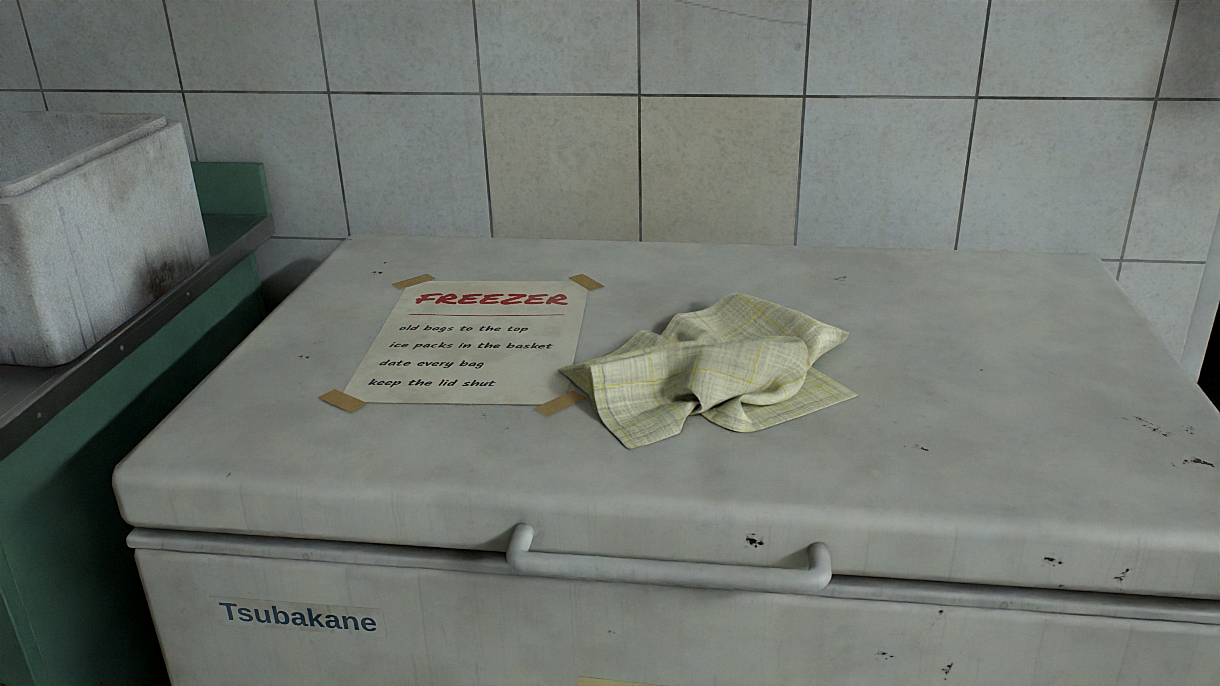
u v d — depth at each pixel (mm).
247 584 851
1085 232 1267
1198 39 1153
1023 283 1097
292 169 1373
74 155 1007
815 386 904
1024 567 736
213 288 1308
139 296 1096
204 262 1216
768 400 863
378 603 841
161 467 817
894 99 1227
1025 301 1056
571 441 835
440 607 833
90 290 1018
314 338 1018
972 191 1263
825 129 1254
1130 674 771
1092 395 882
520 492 776
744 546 760
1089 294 1068
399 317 1054
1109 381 903
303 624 862
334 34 1282
